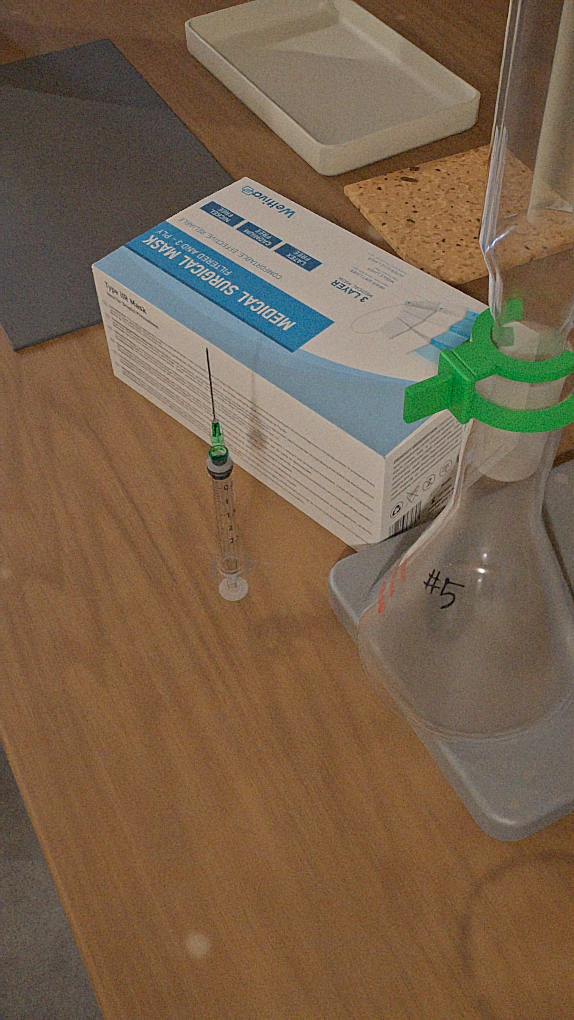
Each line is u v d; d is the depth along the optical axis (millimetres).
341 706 409
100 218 624
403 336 444
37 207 633
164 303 465
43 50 768
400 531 450
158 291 470
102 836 377
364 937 352
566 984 341
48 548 464
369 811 380
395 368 431
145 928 356
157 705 411
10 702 414
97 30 786
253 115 702
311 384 427
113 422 515
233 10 757
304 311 457
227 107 709
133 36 779
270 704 410
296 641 429
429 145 672
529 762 370
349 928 354
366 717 405
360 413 416
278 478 472
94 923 357
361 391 423
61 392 530
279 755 396
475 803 364
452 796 383
